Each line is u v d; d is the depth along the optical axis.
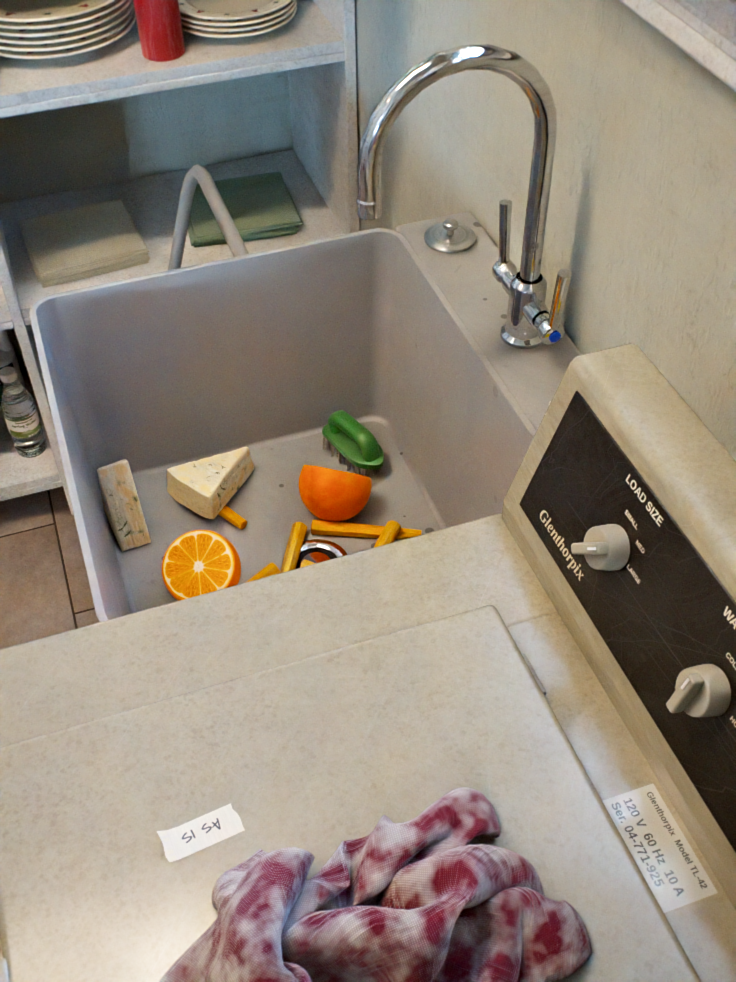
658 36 0.969
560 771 0.804
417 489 1.546
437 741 0.823
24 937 0.724
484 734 0.826
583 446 0.881
